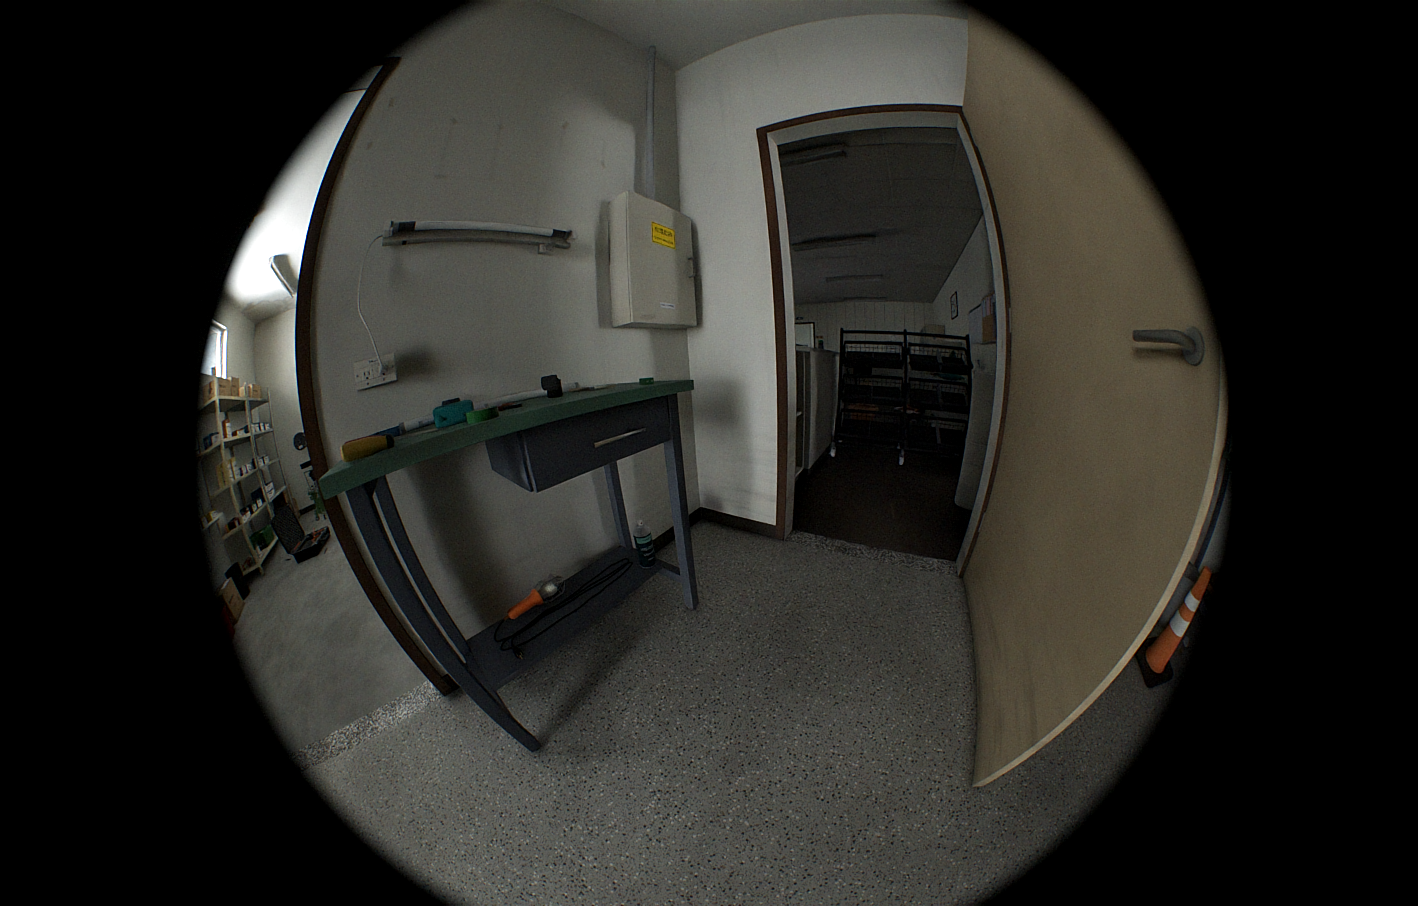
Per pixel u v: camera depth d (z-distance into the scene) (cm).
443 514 63.8
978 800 20.3
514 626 74.2
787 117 78.0
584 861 20.8
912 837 19.9
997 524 76.5
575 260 87.2
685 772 49.2
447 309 56.2
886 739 49.6
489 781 34.1
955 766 33.4
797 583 118.8
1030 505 55.1
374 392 43.2
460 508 68.4
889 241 314.3
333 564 94.6
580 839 26.7
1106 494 23.3
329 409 32.0
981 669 55.1
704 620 103.2
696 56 71.7
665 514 150.5
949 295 419.7
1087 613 21.1
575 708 65.3
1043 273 38.7
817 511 176.3
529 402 66.0
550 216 73.5
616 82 64.5
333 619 57.0
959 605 87.4
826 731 56.9
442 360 58.7
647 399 75.8
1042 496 49.0
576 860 20.5
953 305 394.9
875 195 204.3
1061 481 40.5
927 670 66.5
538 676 74.2
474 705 56.4
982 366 235.1
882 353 258.1
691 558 102.1
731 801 41.0
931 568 112.2
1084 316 26.4
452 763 33.9
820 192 218.1
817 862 21.6
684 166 113.0
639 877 19.4
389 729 31.2
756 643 91.2
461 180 43.3
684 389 81.6
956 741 40.3
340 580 84.5
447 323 57.4
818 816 33.8
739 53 64.6
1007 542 65.9
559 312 87.6
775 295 115.3
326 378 29.8
